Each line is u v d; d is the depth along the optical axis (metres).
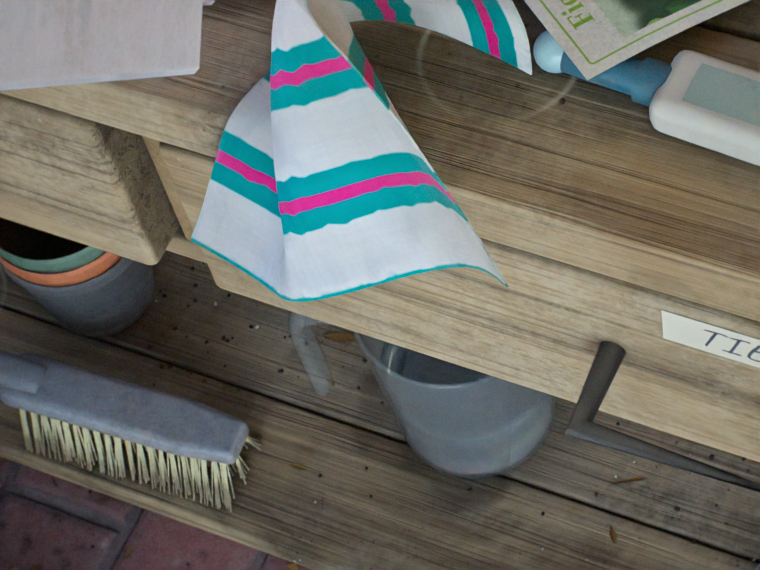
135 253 0.872
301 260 0.670
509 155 0.696
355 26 0.732
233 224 0.721
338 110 0.625
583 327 0.762
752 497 1.313
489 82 0.713
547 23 0.703
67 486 1.642
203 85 0.727
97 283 1.355
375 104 0.613
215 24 0.741
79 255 1.324
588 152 0.693
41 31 0.438
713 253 0.666
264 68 0.728
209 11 0.744
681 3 0.704
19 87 0.438
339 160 0.637
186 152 0.779
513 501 1.332
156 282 1.452
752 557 1.294
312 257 0.665
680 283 0.681
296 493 1.353
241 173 0.718
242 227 0.720
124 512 1.624
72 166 0.826
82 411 1.335
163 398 1.333
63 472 1.386
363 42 0.728
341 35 0.585
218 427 1.318
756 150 0.671
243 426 1.318
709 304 0.684
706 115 0.676
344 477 1.355
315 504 1.347
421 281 0.784
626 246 0.675
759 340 0.715
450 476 1.346
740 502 1.312
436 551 1.320
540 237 0.693
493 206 0.689
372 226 0.645
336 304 0.833
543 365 0.802
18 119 0.810
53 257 1.430
